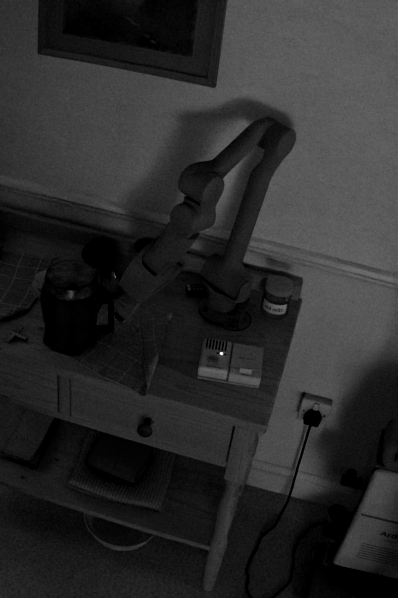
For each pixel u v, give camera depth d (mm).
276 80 1641
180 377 1713
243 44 1609
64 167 1932
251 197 1700
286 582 2225
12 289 1868
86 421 1821
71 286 1622
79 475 2113
